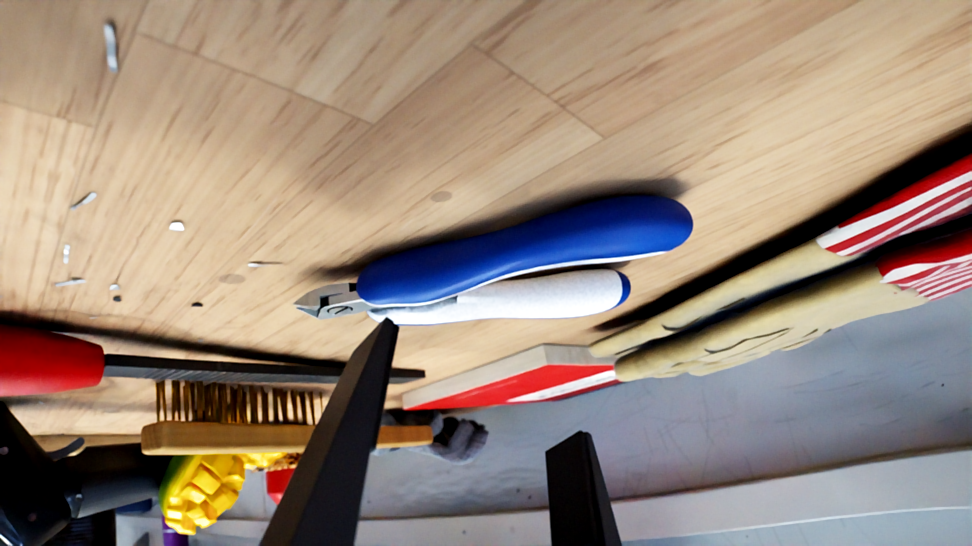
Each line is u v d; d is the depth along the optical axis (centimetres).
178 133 8.6
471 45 8.0
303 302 15.2
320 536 6.8
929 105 11.1
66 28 6.0
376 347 10.2
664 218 13.1
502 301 17.5
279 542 6.9
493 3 7.2
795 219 17.6
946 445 32.4
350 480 7.7
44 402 27.3
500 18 7.5
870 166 14.0
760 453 42.1
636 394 51.7
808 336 25.4
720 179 13.7
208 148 9.2
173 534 112.3
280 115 8.8
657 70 9.1
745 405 43.8
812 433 39.2
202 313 17.4
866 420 36.4
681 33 8.1
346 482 7.7
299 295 17.3
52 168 8.6
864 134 12.1
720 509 41.8
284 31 7.0
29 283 12.8
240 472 33.6
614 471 52.1
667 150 11.9
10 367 14.0
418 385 38.7
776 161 13.1
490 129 10.3
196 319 17.9
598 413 54.5
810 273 19.5
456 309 16.8
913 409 34.2
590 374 38.4
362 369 9.6
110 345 19.1
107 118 7.8
